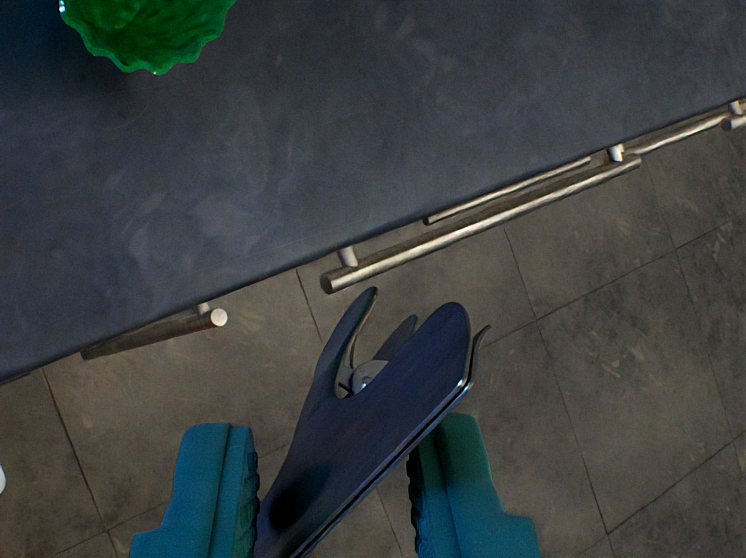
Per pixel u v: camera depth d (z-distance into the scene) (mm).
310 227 453
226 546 134
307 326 1492
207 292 423
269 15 455
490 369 1660
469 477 149
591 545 1734
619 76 574
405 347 155
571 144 545
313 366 1489
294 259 447
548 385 1723
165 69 425
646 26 594
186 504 144
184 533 136
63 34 402
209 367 1403
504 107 523
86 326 393
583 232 1812
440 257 1635
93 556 1281
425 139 493
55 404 1282
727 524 1936
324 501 154
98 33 410
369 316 1550
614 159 723
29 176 388
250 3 451
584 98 556
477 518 137
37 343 382
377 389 157
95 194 402
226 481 151
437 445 159
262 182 443
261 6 453
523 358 1701
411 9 499
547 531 1684
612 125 565
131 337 800
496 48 526
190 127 428
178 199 421
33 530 1243
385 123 481
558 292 1761
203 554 131
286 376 1464
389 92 485
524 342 1706
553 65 546
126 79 415
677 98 600
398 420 146
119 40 415
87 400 1305
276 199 445
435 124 497
